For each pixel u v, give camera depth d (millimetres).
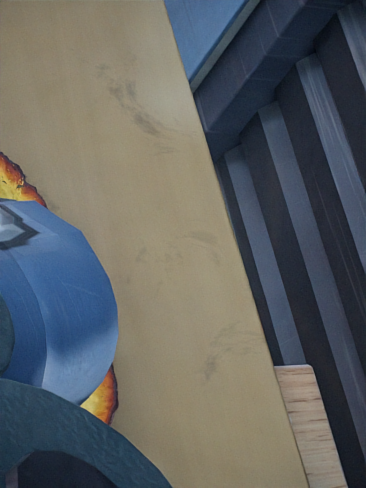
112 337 81
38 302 74
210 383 507
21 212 80
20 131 532
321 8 1051
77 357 76
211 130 1190
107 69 571
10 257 74
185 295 524
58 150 535
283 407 516
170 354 506
